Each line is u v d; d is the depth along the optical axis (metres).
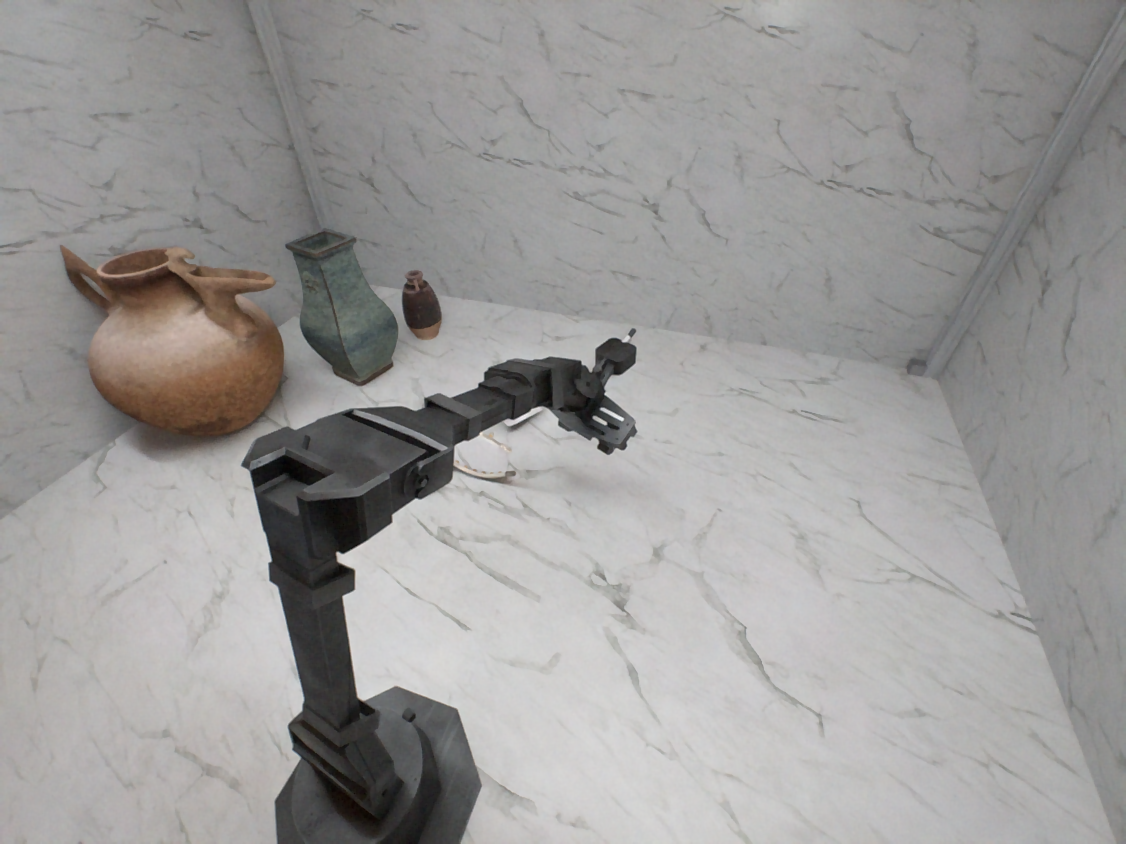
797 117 0.884
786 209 0.985
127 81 0.851
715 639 0.650
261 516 0.306
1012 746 0.551
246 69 1.050
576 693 0.601
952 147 0.841
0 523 0.799
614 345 0.687
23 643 0.647
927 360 1.080
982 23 0.735
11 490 0.811
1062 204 0.774
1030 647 0.636
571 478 0.868
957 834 0.493
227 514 0.812
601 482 0.861
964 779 0.529
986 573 0.719
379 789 0.410
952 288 0.981
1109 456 0.594
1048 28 0.715
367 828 0.439
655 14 0.852
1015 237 0.870
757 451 0.916
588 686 0.607
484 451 0.921
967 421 0.926
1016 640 0.643
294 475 0.312
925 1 0.739
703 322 1.200
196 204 1.010
